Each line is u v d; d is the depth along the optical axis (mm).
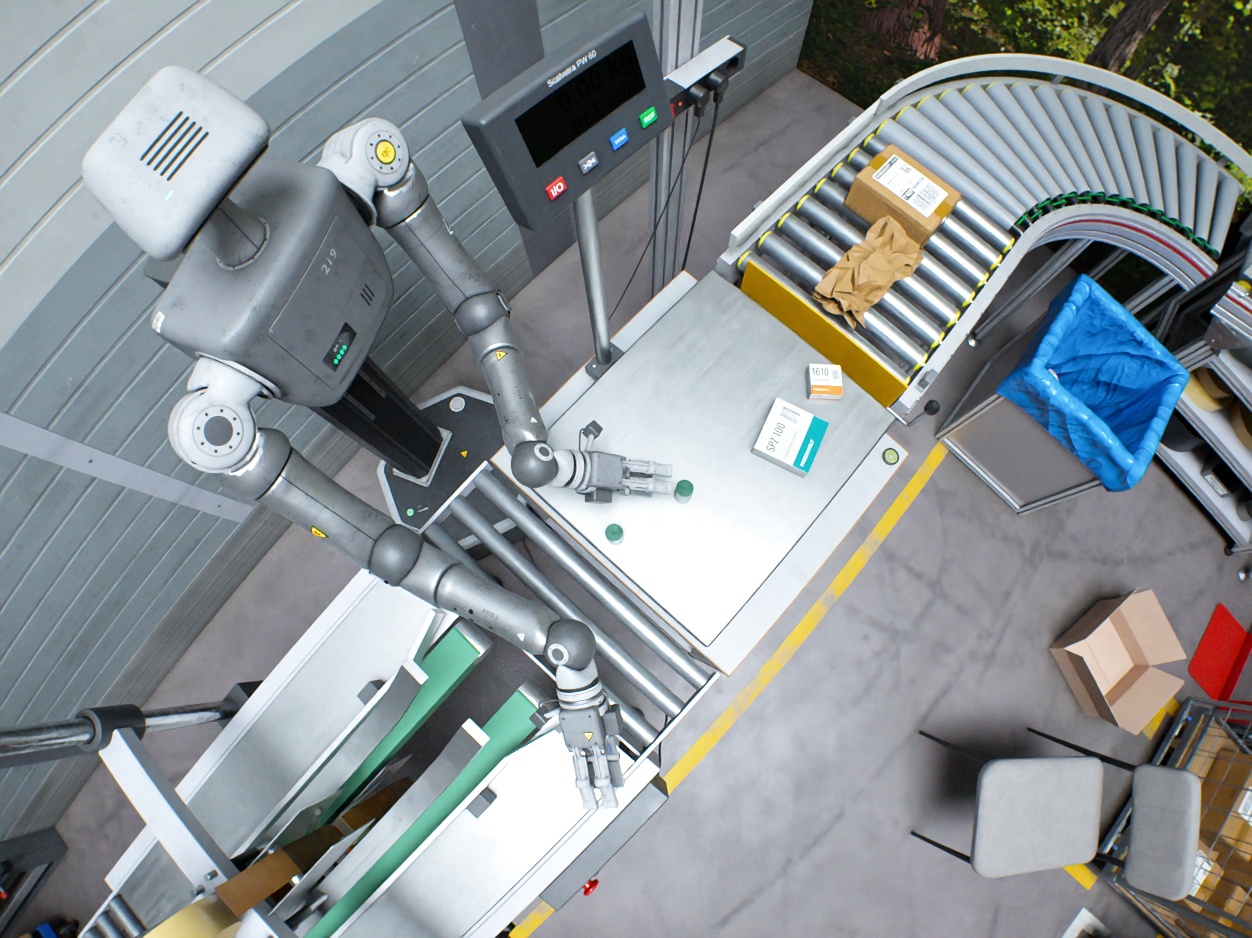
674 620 1164
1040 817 1303
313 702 1033
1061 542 1940
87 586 1270
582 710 785
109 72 633
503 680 1848
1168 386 1420
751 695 1837
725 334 1187
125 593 1418
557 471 926
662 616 1166
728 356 1176
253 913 659
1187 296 1759
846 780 1774
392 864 965
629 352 1178
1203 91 1277
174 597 1628
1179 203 1316
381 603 1076
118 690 1624
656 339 1184
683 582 1080
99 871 1650
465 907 953
